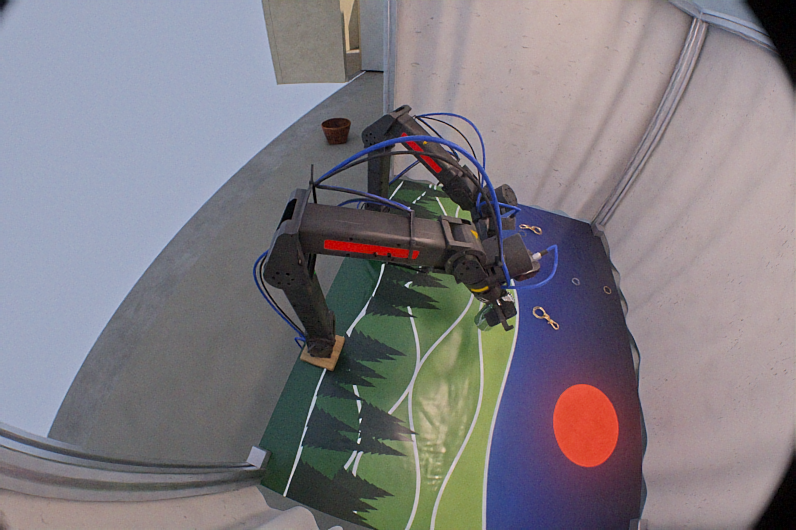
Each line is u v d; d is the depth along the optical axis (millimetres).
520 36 592
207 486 297
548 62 623
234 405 1288
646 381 533
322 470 496
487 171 997
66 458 111
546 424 534
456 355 660
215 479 315
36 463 79
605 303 736
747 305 264
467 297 768
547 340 672
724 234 343
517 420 548
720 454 217
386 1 587
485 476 477
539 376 611
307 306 438
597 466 450
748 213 267
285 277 343
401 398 597
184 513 232
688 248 482
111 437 1069
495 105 796
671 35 358
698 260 426
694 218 456
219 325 1593
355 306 755
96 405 1220
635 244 727
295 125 3672
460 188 568
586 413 536
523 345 668
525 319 716
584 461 464
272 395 1335
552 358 638
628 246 760
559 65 618
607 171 793
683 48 354
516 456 497
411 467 500
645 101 553
